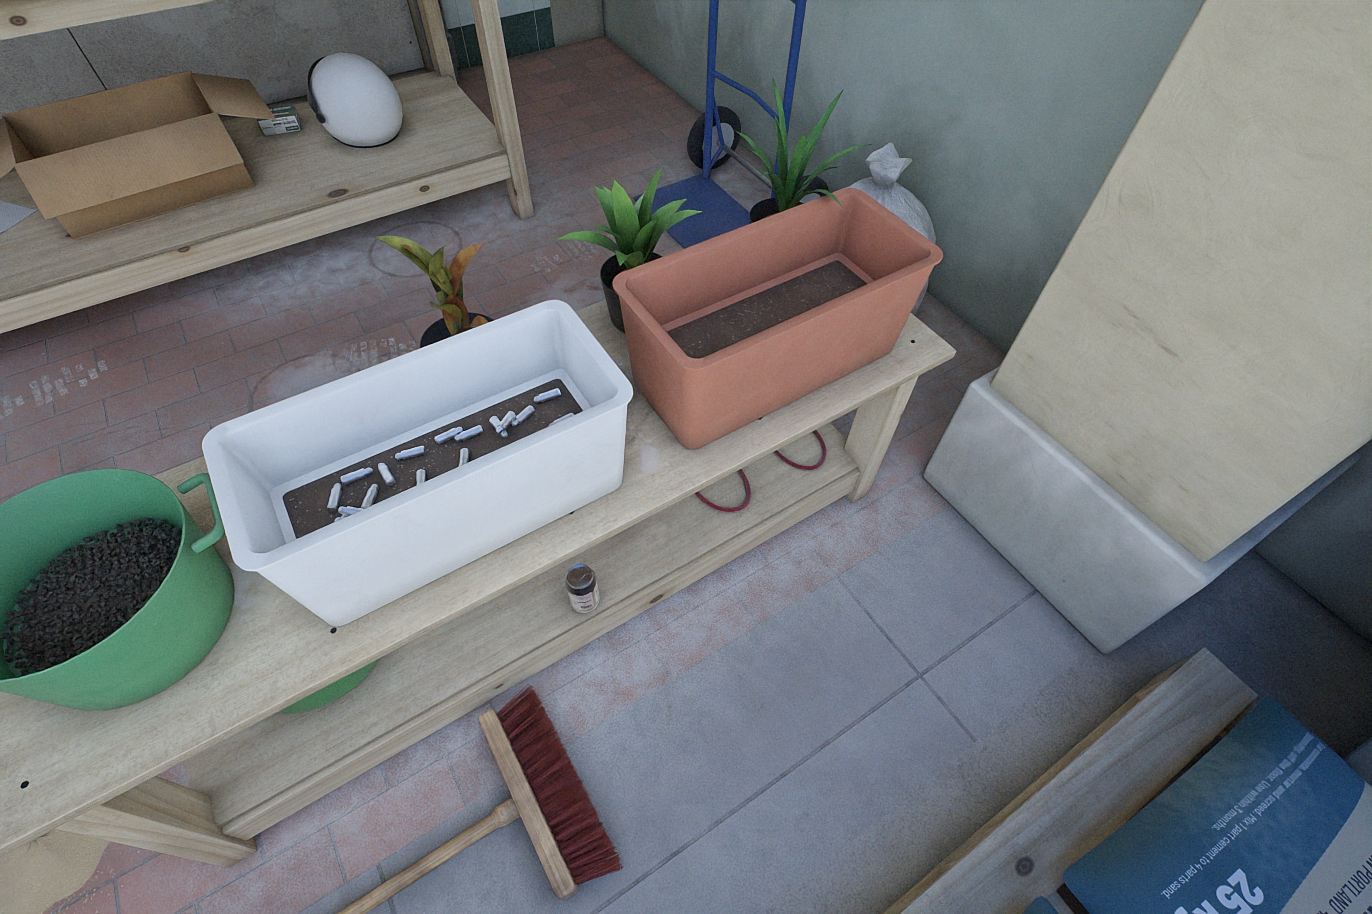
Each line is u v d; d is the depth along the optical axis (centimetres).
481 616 121.8
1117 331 104.5
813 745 121.4
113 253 163.7
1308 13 71.9
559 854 104.4
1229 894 89.3
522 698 118.6
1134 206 94.8
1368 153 72.5
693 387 89.1
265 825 107.3
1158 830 95.9
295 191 180.5
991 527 143.6
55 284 158.3
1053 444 122.6
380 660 116.6
